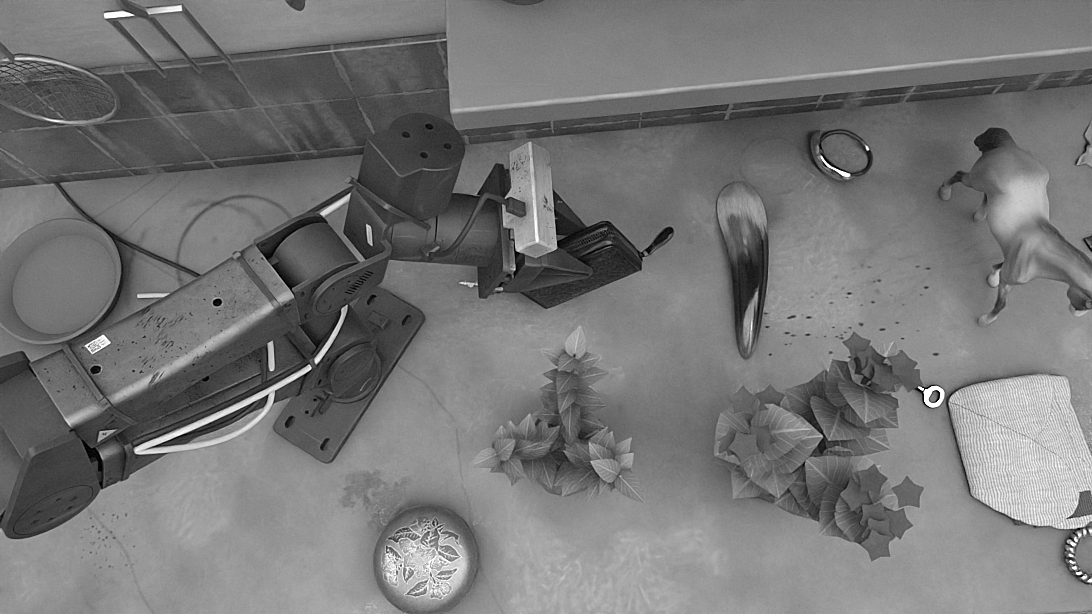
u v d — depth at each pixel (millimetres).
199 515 834
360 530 818
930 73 498
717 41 504
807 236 874
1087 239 848
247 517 830
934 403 811
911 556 777
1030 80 882
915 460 801
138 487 846
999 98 904
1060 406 799
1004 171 749
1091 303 696
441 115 865
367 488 830
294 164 940
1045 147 884
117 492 846
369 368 780
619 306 866
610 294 870
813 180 891
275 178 936
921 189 880
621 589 786
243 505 833
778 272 865
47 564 830
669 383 839
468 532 775
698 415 828
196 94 796
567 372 649
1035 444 778
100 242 918
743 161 903
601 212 897
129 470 610
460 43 516
